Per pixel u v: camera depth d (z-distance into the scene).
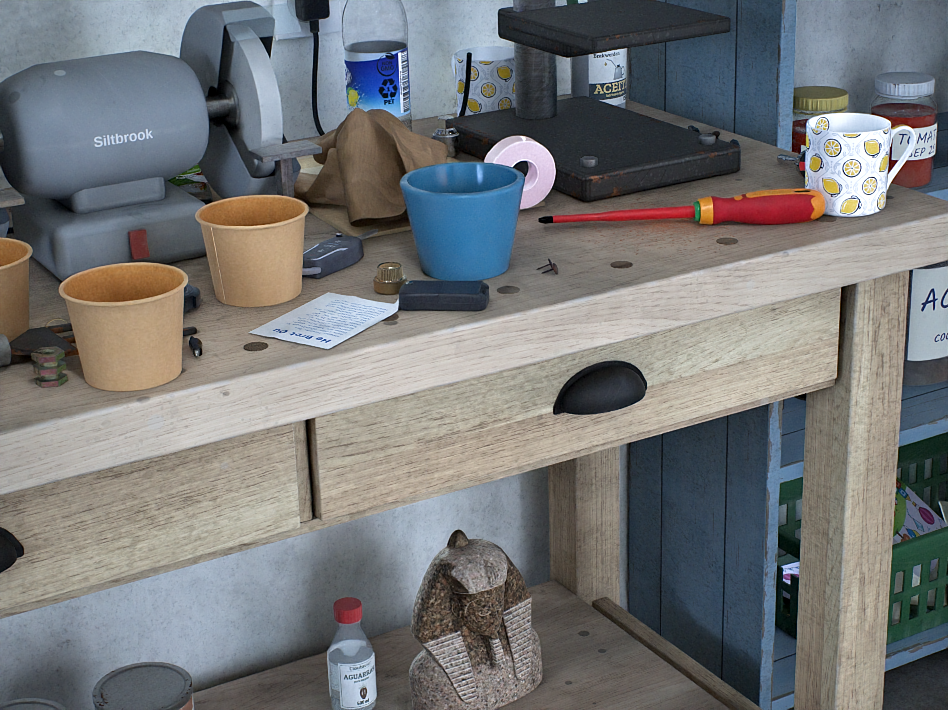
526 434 1.608
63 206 1.640
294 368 1.399
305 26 2.029
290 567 2.255
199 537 1.466
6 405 1.338
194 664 2.226
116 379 1.351
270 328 1.473
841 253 1.662
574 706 2.119
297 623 2.287
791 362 1.749
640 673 2.183
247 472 1.471
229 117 1.694
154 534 1.444
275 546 2.234
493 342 1.489
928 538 2.422
